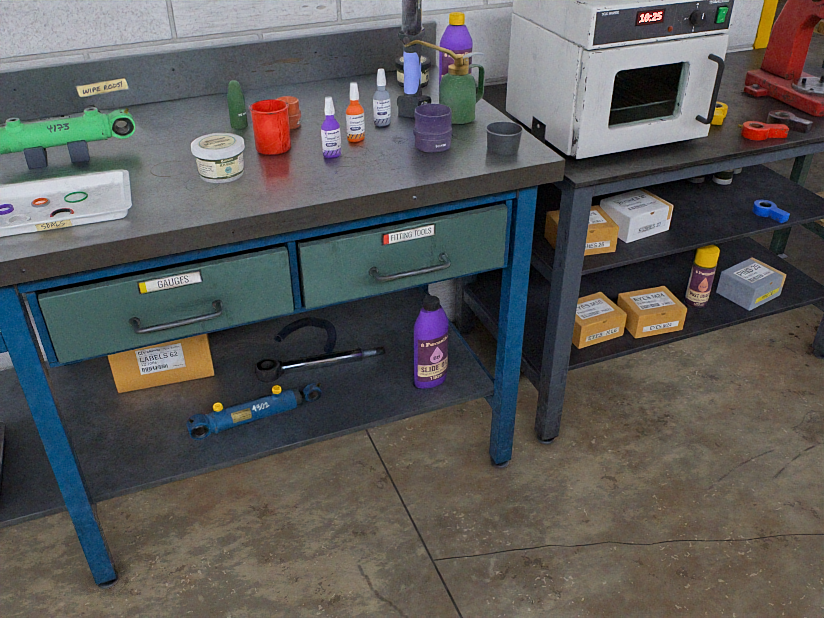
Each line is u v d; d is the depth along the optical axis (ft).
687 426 7.179
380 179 4.837
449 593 5.739
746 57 7.712
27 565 5.948
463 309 8.101
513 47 6.045
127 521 6.300
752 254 8.385
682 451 6.918
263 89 6.204
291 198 4.630
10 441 5.995
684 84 5.608
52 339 4.507
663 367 7.886
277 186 4.764
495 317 7.446
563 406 7.414
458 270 5.358
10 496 5.539
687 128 5.809
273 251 4.764
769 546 6.065
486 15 6.786
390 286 5.214
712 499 6.461
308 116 5.717
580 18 5.134
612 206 6.821
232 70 6.072
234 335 7.109
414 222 5.058
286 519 6.314
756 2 7.777
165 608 5.643
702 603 5.655
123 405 6.333
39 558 6.002
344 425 6.132
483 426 7.195
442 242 5.180
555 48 5.494
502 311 5.903
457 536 6.167
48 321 4.438
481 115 5.717
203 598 5.711
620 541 6.117
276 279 4.855
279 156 5.131
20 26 5.509
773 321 8.529
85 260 4.226
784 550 6.032
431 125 5.058
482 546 6.087
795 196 7.514
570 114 5.498
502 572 5.888
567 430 7.146
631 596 5.709
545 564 5.945
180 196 4.660
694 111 5.747
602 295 7.302
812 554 5.998
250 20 6.075
